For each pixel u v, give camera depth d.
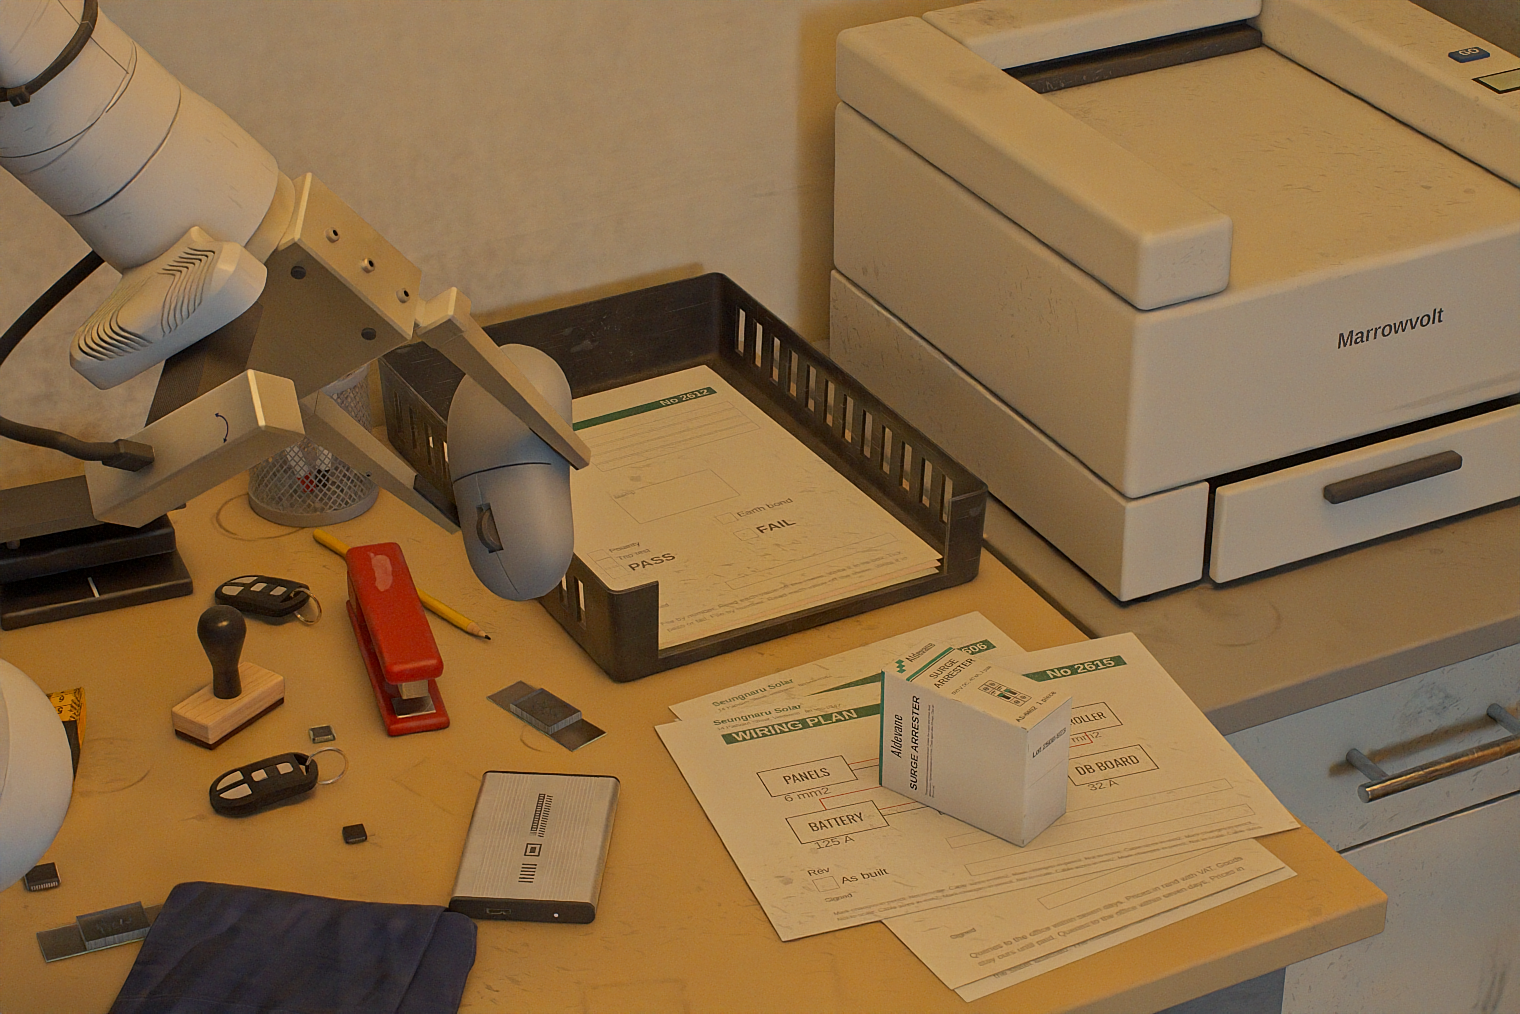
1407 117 2.100
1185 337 1.891
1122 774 1.787
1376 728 2.014
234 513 2.043
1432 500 2.035
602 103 2.131
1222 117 2.122
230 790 1.759
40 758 1.080
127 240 1.250
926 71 2.060
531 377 1.386
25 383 2.023
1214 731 1.823
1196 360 1.903
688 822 1.751
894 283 2.131
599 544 1.998
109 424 2.064
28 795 1.075
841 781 1.781
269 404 1.199
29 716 1.083
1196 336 1.895
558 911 1.668
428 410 2.028
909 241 2.099
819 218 2.255
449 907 1.672
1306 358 1.945
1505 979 2.190
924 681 1.729
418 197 2.097
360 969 1.625
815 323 2.294
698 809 1.761
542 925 1.672
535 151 2.123
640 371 2.198
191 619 1.933
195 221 1.249
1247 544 1.975
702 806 1.760
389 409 2.098
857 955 1.649
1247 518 1.965
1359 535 2.018
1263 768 1.981
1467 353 2.008
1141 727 1.827
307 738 1.822
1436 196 2.013
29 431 1.204
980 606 1.944
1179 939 1.661
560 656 1.896
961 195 2.025
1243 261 1.932
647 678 1.876
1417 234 1.965
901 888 1.696
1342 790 2.025
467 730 1.829
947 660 1.747
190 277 1.224
